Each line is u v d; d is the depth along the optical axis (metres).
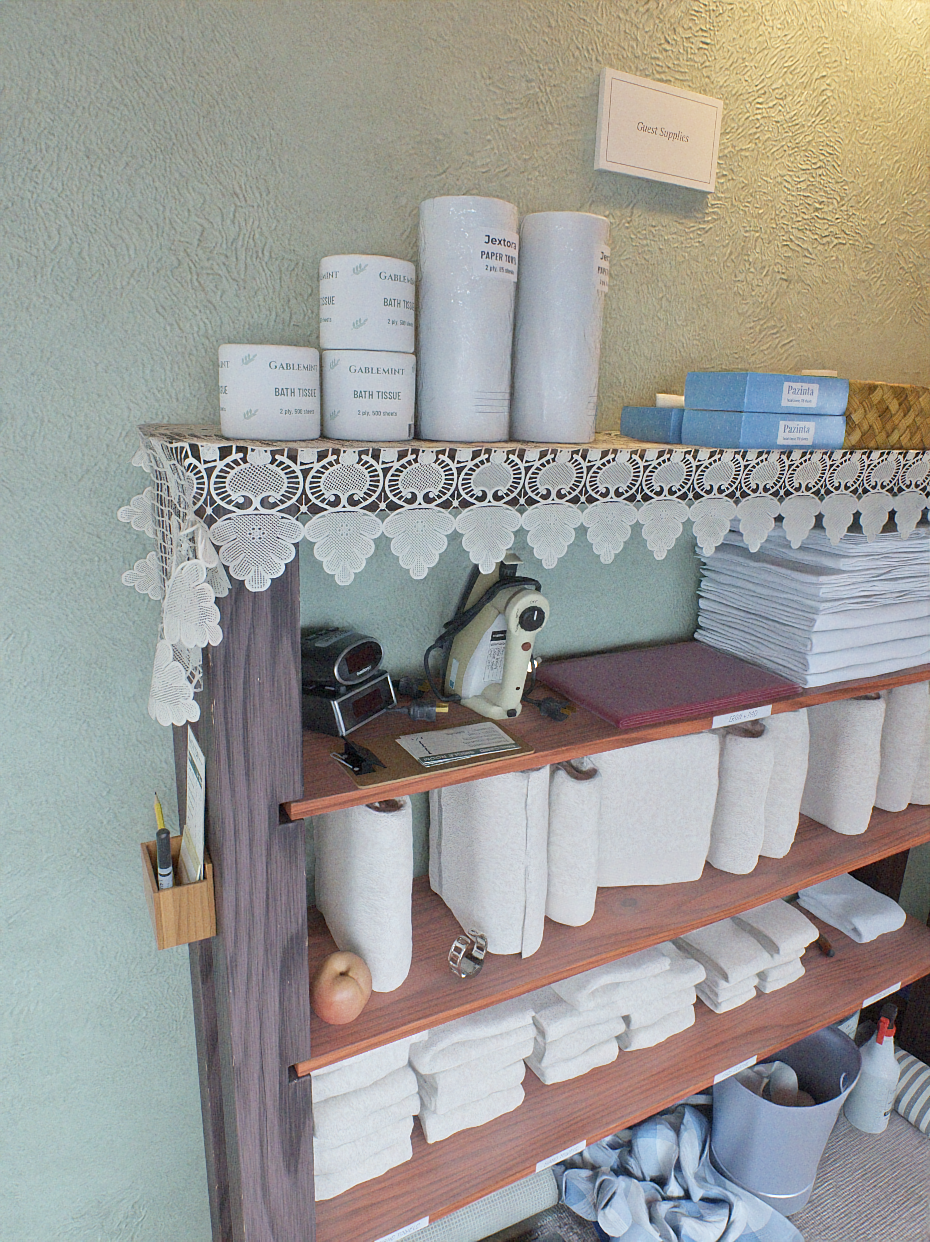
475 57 1.031
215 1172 1.152
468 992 1.047
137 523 0.970
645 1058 1.378
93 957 1.091
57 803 1.018
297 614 0.780
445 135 1.039
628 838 1.258
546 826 1.096
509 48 1.049
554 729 1.048
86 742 1.016
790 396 1.058
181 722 0.688
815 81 1.302
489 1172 1.161
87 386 0.917
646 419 1.182
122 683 1.019
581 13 1.083
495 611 1.049
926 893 2.176
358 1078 1.075
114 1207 1.206
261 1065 0.893
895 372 1.576
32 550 0.932
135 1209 1.224
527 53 1.062
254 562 0.742
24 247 0.854
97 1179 1.180
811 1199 1.521
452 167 1.054
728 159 1.258
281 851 0.837
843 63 1.321
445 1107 1.189
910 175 1.460
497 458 0.817
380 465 0.763
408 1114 1.128
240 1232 0.971
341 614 1.140
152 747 1.058
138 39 0.854
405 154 1.020
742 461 0.984
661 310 1.270
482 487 0.832
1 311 0.858
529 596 0.979
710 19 1.179
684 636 1.477
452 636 1.077
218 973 0.898
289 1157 0.946
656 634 1.442
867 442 1.158
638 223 1.210
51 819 1.019
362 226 1.018
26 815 1.003
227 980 0.847
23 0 0.798
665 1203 1.423
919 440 1.218
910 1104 1.683
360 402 0.924
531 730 1.042
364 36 0.961
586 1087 1.315
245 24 0.899
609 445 1.046
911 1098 1.689
